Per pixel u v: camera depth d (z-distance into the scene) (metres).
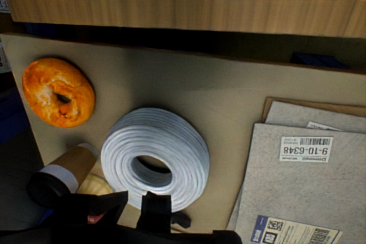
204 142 0.314
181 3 0.210
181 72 0.285
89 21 0.239
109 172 0.327
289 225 0.351
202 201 0.394
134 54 0.287
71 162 0.330
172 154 0.281
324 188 0.303
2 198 0.750
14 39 0.316
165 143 0.276
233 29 0.211
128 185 0.330
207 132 0.321
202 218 0.417
